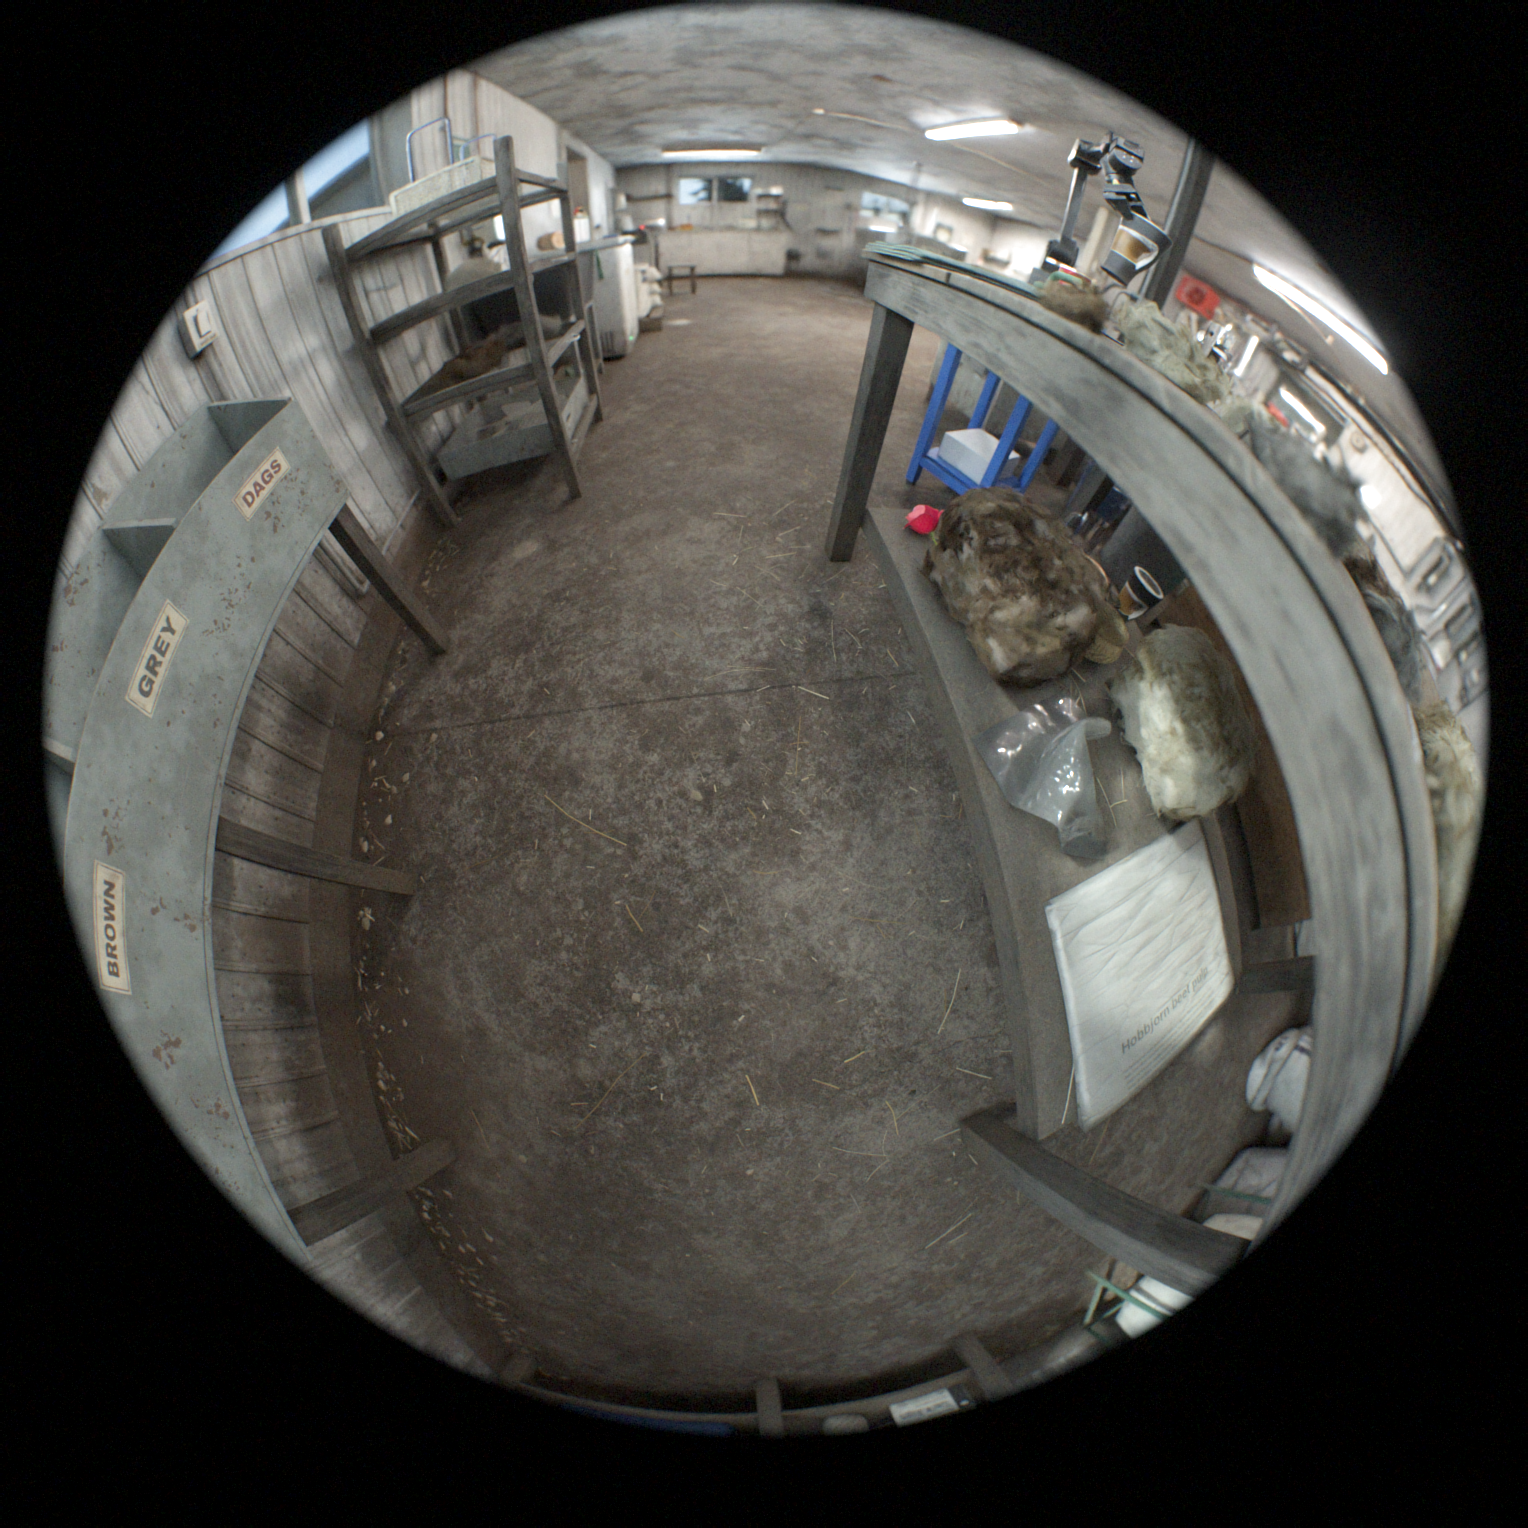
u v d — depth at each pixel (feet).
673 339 7.132
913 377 6.614
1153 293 1.760
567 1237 1.158
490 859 2.427
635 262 9.926
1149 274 1.580
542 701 2.975
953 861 2.624
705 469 4.363
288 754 1.742
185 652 0.581
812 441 4.804
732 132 4.224
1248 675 0.517
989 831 2.090
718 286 11.883
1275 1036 1.442
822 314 9.215
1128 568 3.817
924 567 2.697
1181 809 1.765
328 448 1.796
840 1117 1.846
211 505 0.569
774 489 4.228
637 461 4.429
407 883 2.181
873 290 1.610
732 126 3.725
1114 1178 1.238
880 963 2.321
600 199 6.824
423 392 2.659
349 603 2.472
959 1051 2.039
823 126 3.481
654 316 7.221
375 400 2.187
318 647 2.113
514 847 2.489
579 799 2.675
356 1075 1.364
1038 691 2.481
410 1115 1.418
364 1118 1.164
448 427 3.652
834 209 10.795
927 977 2.279
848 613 3.485
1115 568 4.015
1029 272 10.568
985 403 3.730
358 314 1.263
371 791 2.520
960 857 2.637
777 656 3.251
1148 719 2.090
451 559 3.650
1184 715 1.804
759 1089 1.931
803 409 5.287
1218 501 0.492
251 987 0.852
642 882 2.474
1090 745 2.328
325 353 1.265
